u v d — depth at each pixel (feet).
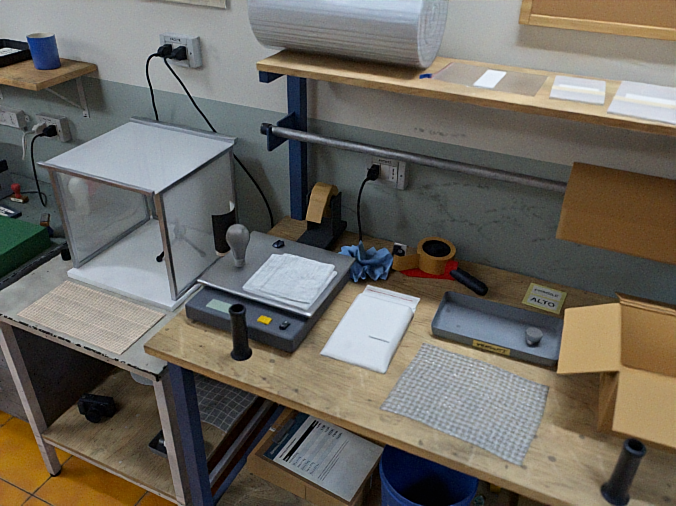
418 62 4.166
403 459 5.356
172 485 5.912
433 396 3.965
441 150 5.120
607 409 3.628
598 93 3.895
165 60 5.378
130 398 6.857
